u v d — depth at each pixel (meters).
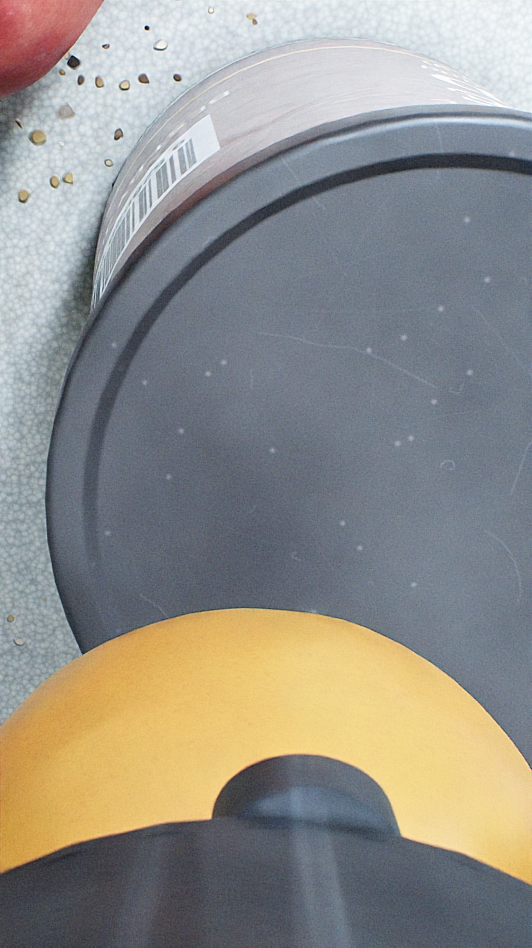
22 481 0.373
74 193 0.351
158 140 0.315
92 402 0.219
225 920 0.064
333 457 0.223
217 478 0.224
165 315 0.217
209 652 0.169
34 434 0.369
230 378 0.220
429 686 0.171
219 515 0.226
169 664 0.169
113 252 0.279
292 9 0.338
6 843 0.162
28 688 0.389
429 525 0.226
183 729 0.160
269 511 0.226
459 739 0.165
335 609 0.230
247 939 0.062
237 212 0.211
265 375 0.220
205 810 0.153
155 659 0.171
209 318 0.217
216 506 0.226
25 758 0.168
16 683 0.389
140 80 0.343
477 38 0.340
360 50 0.313
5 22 0.270
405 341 0.218
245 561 0.228
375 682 0.167
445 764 0.161
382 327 0.217
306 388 0.220
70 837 0.157
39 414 0.367
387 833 0.079
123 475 0.224
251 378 0.220
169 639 0.175
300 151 0.208
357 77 0.275
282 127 0.248
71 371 0.219
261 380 0.220
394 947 0.062
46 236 0.354
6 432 0.369
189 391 0.220
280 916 0.065
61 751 0.165
